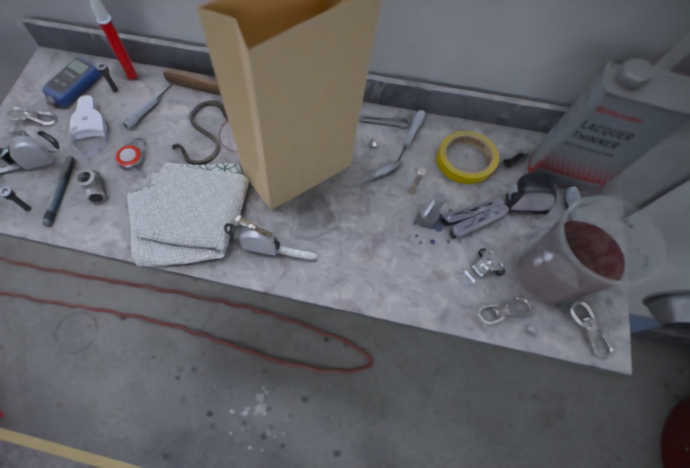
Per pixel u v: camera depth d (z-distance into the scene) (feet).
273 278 1.866
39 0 2.220
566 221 1.656
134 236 1.920
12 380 4.626
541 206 1.884
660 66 1.743
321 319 4.823
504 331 1.757
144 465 4.278
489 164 2.023
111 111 2.245
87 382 4.603
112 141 2.169
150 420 4.442
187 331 4.754
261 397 4.509
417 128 2.117
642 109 1.506
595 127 1.645
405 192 2.021
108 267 5.119
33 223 1.994
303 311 4.863
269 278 1.866
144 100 2.270
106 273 5.090
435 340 4.707
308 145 1.711
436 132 2.153
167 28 2.191
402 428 4.366
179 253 1.870
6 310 4.935
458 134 2.073
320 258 1.898
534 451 4.261
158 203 1.935
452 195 2.010
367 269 1.874
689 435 3.978
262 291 1.846
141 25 2.214
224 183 1.968
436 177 2.050
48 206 1.978
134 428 4.415
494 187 2.022
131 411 4.480
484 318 1.779
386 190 2.027
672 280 2.525
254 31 1.377
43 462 4.303
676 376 4.512
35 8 2.279
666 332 4.333
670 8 1.540
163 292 4.956
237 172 2.022
